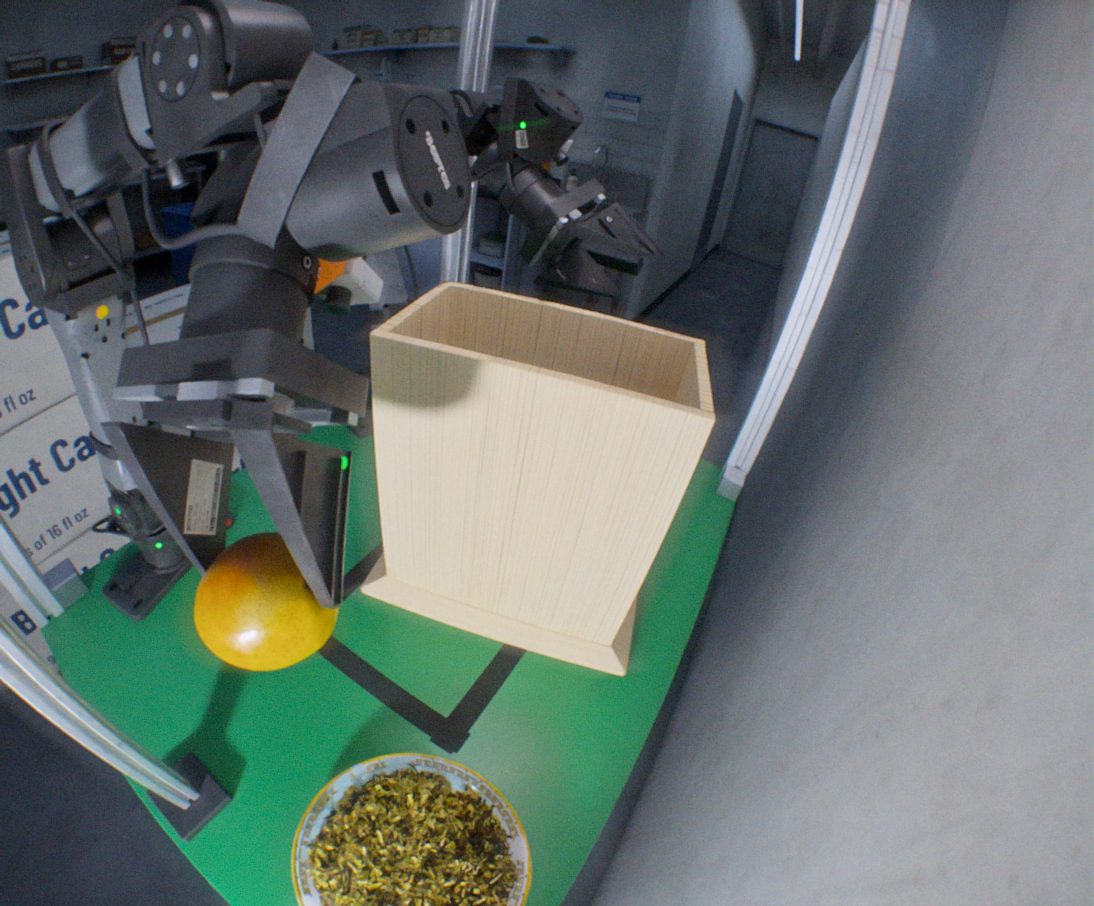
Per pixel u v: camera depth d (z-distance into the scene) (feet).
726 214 20.996
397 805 1.039
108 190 0.647
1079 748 0.388
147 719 1.123
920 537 1.326
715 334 12.105
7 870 1.606
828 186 8.094
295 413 0.693
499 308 1.498
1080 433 0.673
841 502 2.302
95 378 1.034
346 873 0.874
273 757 1.152
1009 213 1.155
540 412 1.143
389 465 1.380
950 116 1.841
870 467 2.057
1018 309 1.045
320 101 0.453
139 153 0.578
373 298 0.909
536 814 1.148
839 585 1.871
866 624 1.455
